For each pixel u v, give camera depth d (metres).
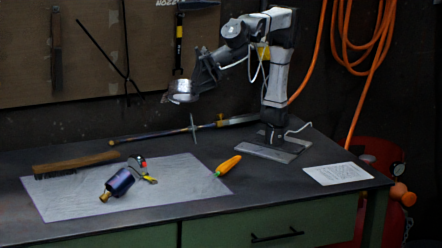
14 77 2.665
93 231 2.277
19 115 2.749
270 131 2.725
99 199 2.446
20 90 2.689
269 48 2.630
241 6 2.830
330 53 3.007
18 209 2.399
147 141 2.838
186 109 2.924
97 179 2.569
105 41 2.708
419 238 3.491
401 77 3.140
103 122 2.849
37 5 2.595
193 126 2.809
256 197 2.446
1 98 2.680
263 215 2.436
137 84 2.802
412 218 3.108
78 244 2.289
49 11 2.614
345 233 2.555
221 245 2.434
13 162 2.697
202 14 2.771
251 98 2.983
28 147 2.802
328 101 3.087
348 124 3.155
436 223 3.487
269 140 2.739
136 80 2.795
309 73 2.966
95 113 2.827
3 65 2.639
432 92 3.210
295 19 2.549
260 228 2.451
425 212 3.444
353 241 2.954
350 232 2.559
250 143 2.784
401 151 2.961
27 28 2.615
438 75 3.187
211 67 2.414
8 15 2.581
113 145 2.811
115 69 2.757
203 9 2.765
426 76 3.173
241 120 2.899
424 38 3.102
